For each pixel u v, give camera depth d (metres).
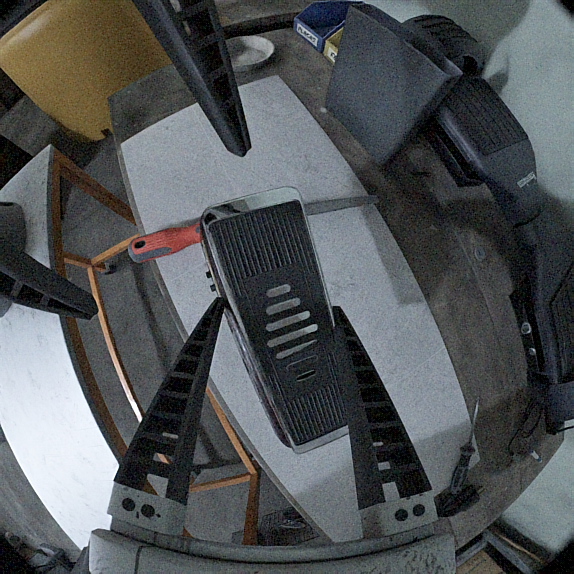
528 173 0.219
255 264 0.124
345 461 0.265
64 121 0.880
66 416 0.257
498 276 0.313
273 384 0.125
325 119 0.326
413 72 0.168
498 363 0.295
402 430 0.078
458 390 0.284
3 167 0.638
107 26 0.523
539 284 0.201
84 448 0.252
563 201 0.233
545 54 0.120
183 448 0.067
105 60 0.678
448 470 0.267
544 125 0.202
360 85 0.239
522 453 0.275
